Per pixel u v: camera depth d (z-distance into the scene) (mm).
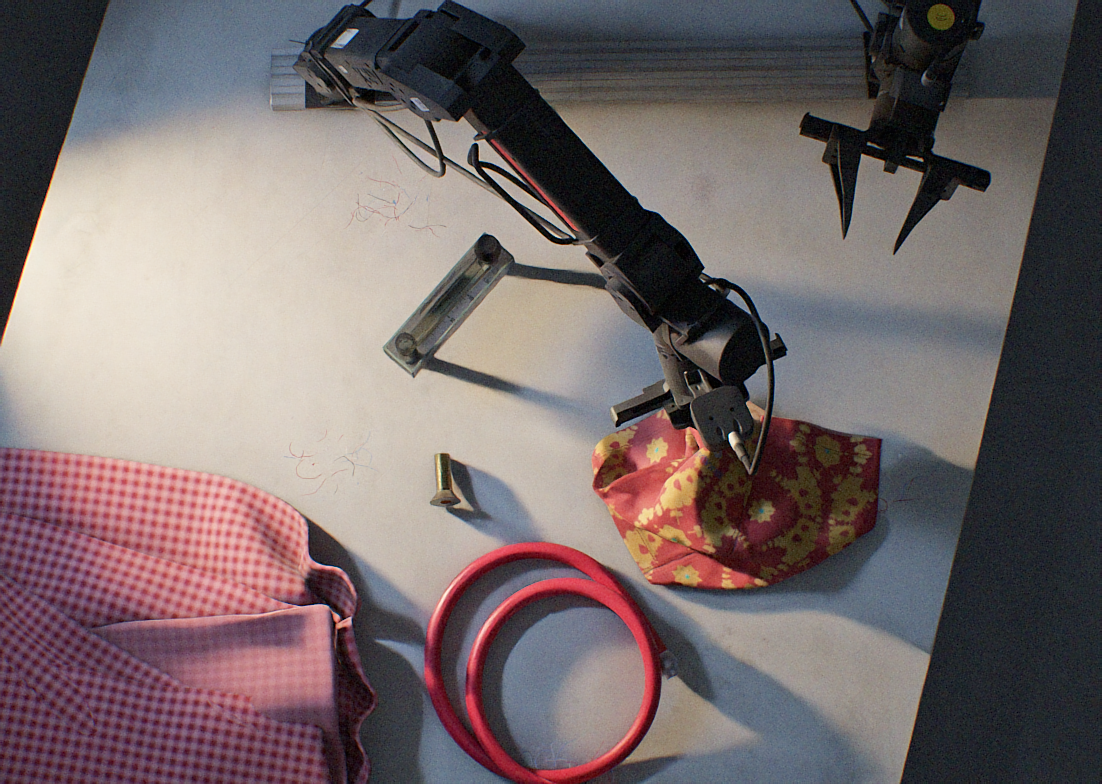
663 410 2088
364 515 2088
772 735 2053
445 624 2059
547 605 2074
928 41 1790
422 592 2076
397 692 2060
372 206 2140
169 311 2122
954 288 2126
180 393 2108
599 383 2110
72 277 2128
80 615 2035
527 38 2169
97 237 2135
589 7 2175
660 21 2172
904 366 2113
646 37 2170
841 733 2053
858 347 2116
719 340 1823
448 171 2146
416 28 1783
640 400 1959
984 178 1857
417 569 2080
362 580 2078
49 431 2102
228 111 2157
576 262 2130
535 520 2088
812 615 2072
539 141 1751
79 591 2040
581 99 2140
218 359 2114
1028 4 2176
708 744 2051
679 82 2140
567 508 2089
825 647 2067
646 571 2073
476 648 2051
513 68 1732
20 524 2069
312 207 2140
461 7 1766
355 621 2053
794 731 2053
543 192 1776
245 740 1986
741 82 2140
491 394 2108
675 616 2072
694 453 2060
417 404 2107
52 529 2068
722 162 2148
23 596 2033
